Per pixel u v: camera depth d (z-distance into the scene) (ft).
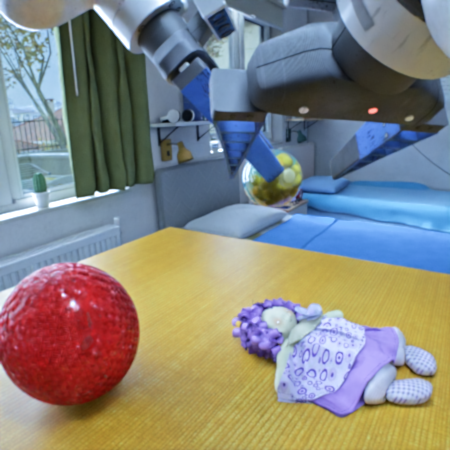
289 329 2.130
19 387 1.537
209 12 1.048
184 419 1.682
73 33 4.733
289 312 2.225
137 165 6.202
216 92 0.735
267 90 0.663
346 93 0.644
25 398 1.814
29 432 1.596
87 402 1.794
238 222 7.238
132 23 1.116
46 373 1.455
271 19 9.993
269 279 3.187
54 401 1.555
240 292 2.970
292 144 12.389
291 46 0.649
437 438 1.481
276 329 2.045
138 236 7.024
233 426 1.631
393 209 9.560
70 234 5.739
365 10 0.477
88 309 1.551
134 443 1.544
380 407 1.684
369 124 0.973
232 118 0.754
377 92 0.622
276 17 10.219
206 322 2.542
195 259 3.714
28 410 1.731
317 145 13.300
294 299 2.814
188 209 7.905
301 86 0.639
